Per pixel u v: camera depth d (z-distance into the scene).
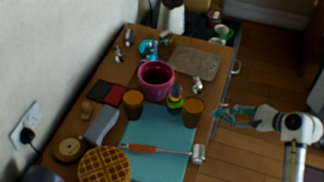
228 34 2.005
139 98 1.287
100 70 1.525
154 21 2.066
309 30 2.885
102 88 1.453
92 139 1.227
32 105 1.129
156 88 1.319
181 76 1.518
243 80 2.741
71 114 1.363
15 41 0.966
